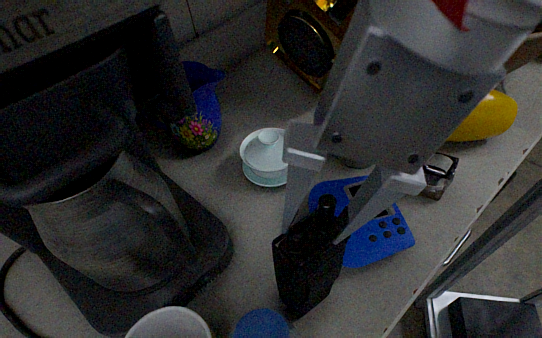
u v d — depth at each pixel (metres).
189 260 0.322
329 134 0.162
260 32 0.698
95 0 0.161
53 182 0.163
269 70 0.683
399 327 1.291
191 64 0.499
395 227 0.418
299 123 0.189
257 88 0.652
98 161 0.173
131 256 0.316
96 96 0.196
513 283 1.364
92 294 0.386
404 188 0.194
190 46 0.598
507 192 1.612
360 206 0.225
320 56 0.520
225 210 0.495
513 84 0.615
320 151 0.181
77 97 0.187
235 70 0.689
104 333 0.362
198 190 0.518
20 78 0.235
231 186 0.519
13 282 0.447
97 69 0.185
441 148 0.540
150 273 0.357
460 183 0.499
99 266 0.311
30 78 0.235
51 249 0.307
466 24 0.104
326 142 0.166
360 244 0.413
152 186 0.322
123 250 0.306
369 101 0.144
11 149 0.181
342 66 0.143
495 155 0.526
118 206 0.286
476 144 0.541
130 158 0.310
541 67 0.636
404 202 0.486
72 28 0.161
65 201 0.252
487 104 0.474
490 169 0.511
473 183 0.498
